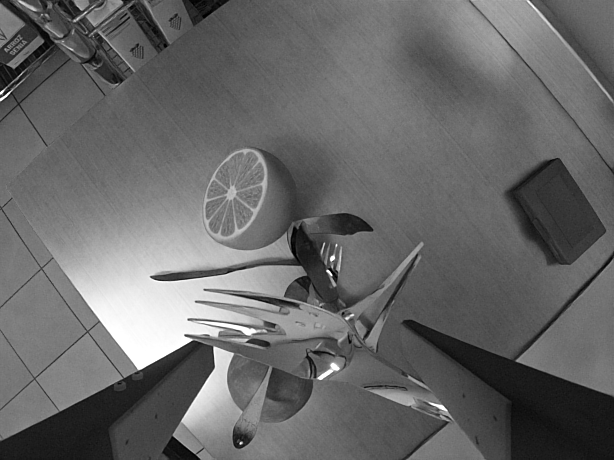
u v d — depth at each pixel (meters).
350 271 0.359
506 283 0.361
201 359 0.103
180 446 0.432
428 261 0.361
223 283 0.356
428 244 0.362
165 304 0.353
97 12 0.510
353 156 0.366
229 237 0.284
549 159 0.370
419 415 0.352
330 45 0.372
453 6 0.378
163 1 0.566
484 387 0.059
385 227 0.362
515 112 0.372
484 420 0.059
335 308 0.341
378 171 0.365
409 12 0.377
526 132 0.371
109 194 0.359
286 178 0.286
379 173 0.365
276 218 0.278
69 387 1.211
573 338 0.355
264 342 0.294
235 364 0.292
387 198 0.364
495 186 0.367
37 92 1.273
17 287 1.229
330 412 0.350
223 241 0.289
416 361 0.099
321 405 0.350
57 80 1.277
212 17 0.372
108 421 0.054
